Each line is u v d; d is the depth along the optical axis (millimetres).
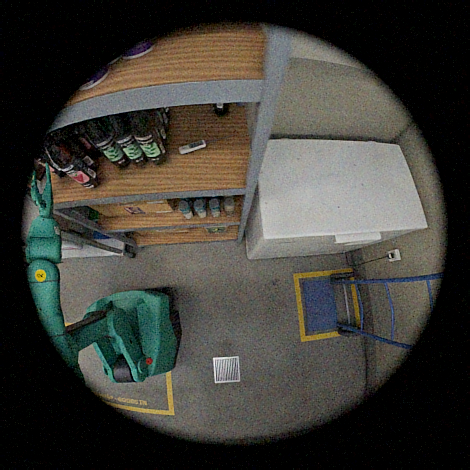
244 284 1556
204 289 1539
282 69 277
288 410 1297
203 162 704
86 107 300
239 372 1374
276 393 1336
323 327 1469
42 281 380
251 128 976
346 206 834
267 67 274
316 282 1564
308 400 1319
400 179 885
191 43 324
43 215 429
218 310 1499
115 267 1567
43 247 404
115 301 1215
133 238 1486
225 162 706
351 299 1536
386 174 889
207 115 767
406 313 1029
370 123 937
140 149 622
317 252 1423
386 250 1221
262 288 1551
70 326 710
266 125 401
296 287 1557
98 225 1015
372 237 818
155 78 290
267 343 1439
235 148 724
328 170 881
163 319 1173
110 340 1025
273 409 1301
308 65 642
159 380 1343
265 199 833
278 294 1540
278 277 1577
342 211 827
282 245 1002
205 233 1509
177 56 309
